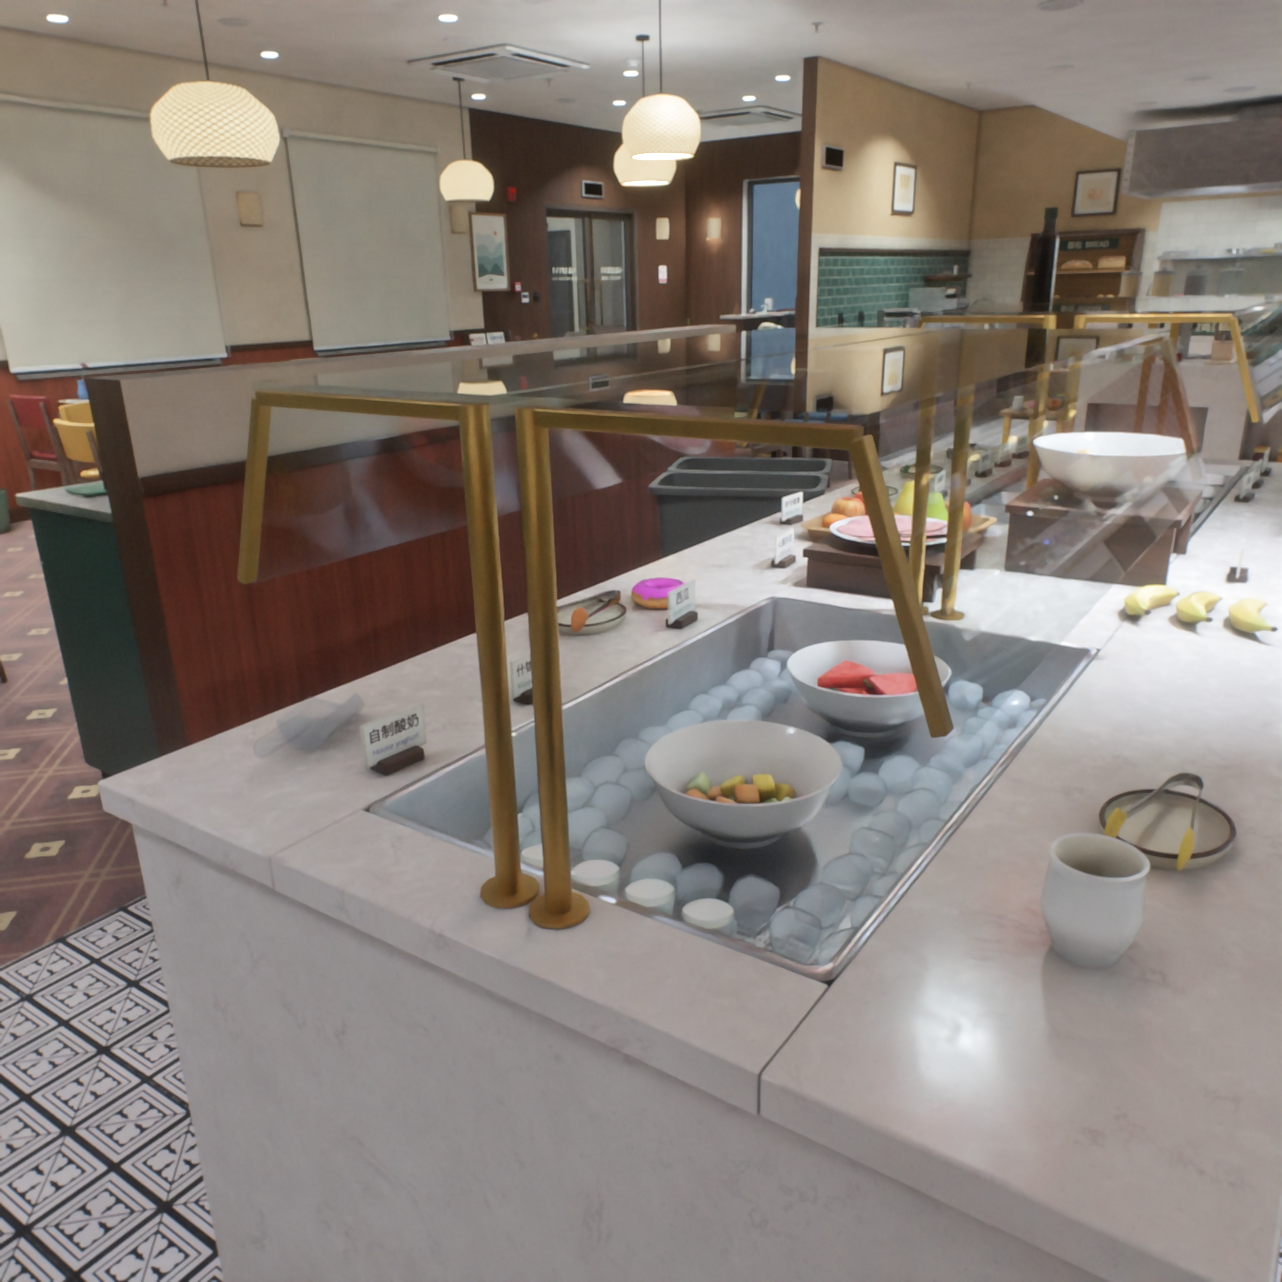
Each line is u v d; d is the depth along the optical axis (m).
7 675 4.205
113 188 7.129
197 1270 1.643
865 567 1.870
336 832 1.103
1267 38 5.408
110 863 2.808
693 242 12.767
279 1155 1.274
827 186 8.188
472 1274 1.095
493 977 0.904
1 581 5.575
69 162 6.877
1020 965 0.868
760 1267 0.837
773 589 1.927
